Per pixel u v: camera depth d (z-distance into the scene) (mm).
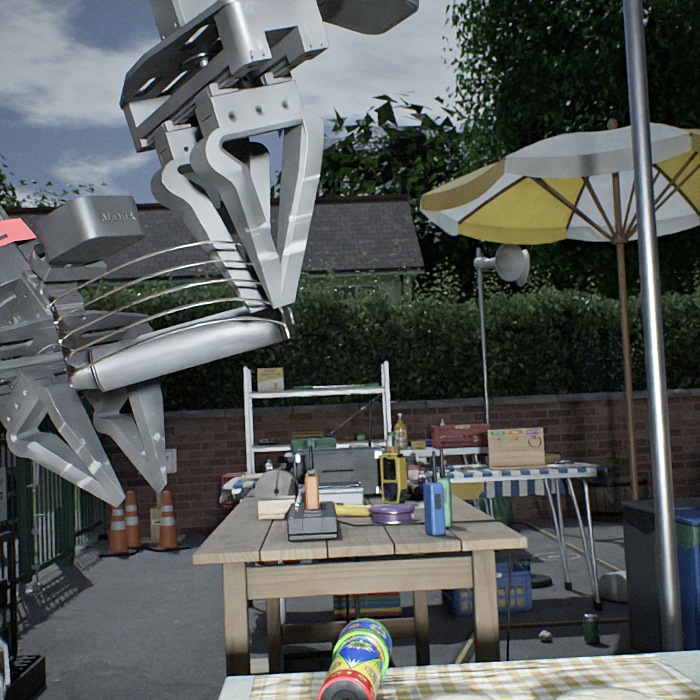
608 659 970
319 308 9473
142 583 6220
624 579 5004
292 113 398
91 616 5219
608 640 4186
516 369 9378
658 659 962
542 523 8440
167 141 435
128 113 472
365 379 9231
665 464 2046
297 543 2122
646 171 2083
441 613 4895
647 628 3866
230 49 358
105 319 627
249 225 398
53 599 5786
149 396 612
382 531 2268
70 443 560
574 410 8953
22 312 601
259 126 391
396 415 8885
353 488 2878
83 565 7140
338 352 9517
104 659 4249
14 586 3713
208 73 380
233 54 357
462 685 902
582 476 4784
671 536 2038
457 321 9486
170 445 8785
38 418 583
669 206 5954
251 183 395
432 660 3983
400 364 9303
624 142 4401
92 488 571
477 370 9360
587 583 5533
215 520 8763
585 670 934
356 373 9512
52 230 562
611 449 8948
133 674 3973
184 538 8494
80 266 604
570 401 8957
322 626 3650
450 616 4815
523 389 9514
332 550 2040
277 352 9333
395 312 9472
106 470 565
